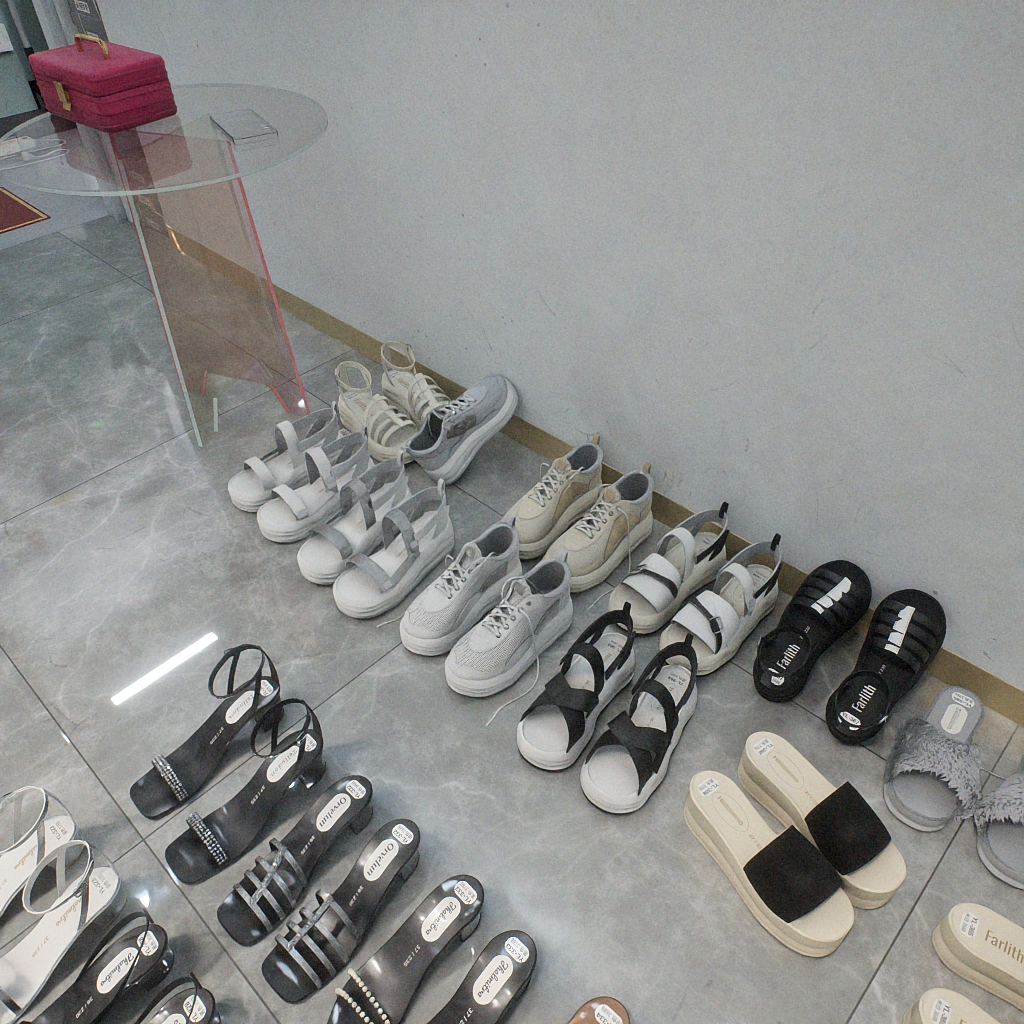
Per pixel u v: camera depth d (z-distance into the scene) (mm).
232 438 1789
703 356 1295
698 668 1274
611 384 1473
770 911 988
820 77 963
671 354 1339
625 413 1486
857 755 1194
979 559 1136
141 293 2295
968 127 884
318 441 1619
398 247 1713
